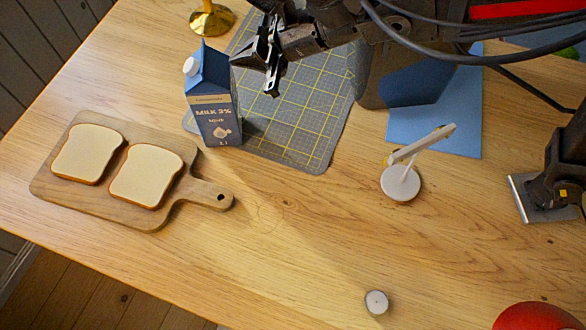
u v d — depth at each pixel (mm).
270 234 679
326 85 817
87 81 833
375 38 453
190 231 683
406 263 654
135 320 1326
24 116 795
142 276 650
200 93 606
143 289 641
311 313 621
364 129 771
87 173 701
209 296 634
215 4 917
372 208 698
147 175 698
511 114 782
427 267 650
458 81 815
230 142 741
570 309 619
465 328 608
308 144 754
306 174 729
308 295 633
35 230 688
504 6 385
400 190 702
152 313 1336
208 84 601
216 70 604
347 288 637
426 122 772
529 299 626
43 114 797
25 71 1150
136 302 1352
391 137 757
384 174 716
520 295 629
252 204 704
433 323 612
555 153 563
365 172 729
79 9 1258
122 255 666
